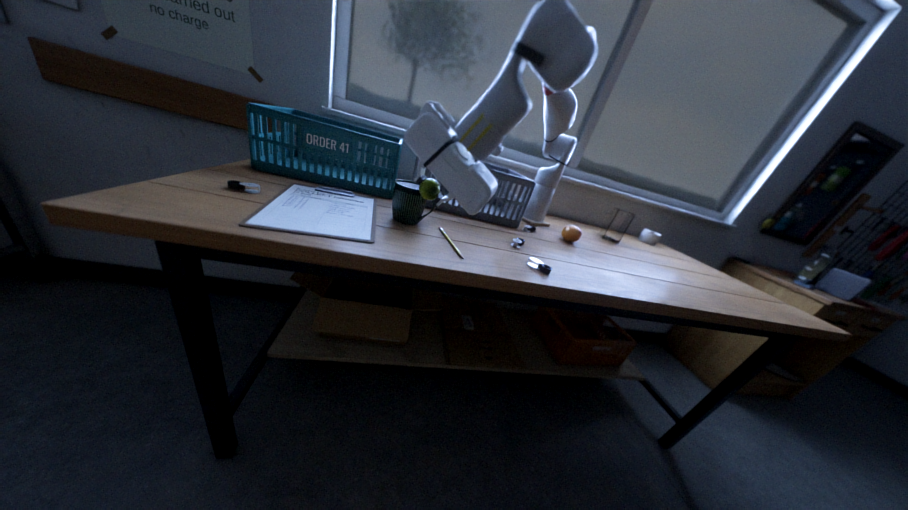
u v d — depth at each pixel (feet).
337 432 2.967
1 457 2.154
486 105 1.245
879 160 4.894
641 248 3.904
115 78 2.865
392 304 4.207
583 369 4.113
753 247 5.587
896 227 5.295
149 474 2.289
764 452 4.379
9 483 2.047
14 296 3.382
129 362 3.045
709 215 5.209
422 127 1.463
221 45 2.905
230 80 3.063
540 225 3.423
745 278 5.312
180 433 2.593
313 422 2.993
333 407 3.198
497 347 3.955
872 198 5.385
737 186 5.047
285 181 2.313
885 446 5.387
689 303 2.253
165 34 2.802
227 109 3.134
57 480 2.124
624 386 4.921
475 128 1.300
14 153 3.109
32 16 2.613
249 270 4.239
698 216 4.862
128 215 1.246
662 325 6.450
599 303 1.968
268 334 3.880
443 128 1.432
